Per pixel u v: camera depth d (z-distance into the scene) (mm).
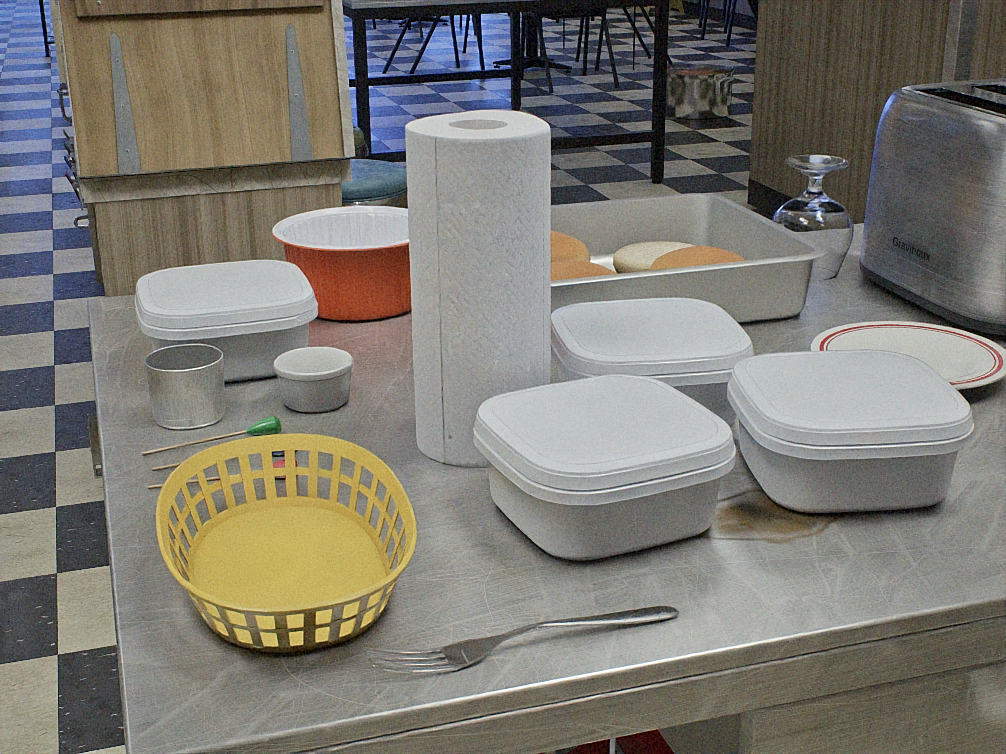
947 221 1232
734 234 1414
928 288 1269
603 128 6831
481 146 894
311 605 716
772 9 4995
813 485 889
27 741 2166
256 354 1132
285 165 2604
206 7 2461
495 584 823
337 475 912
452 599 807
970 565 838
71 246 4892
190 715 702
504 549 864
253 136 2537
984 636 808
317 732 692
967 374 1109
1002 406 1074
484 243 918
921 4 4121
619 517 835
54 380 3651
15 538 2809
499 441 861
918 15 4142
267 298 1129
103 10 2412
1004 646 816
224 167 2567
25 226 5162
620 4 5377
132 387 1133
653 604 799
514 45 7199
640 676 742
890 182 1313
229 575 832
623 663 742
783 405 899
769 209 5198
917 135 1267
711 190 5576
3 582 2640
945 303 1247
